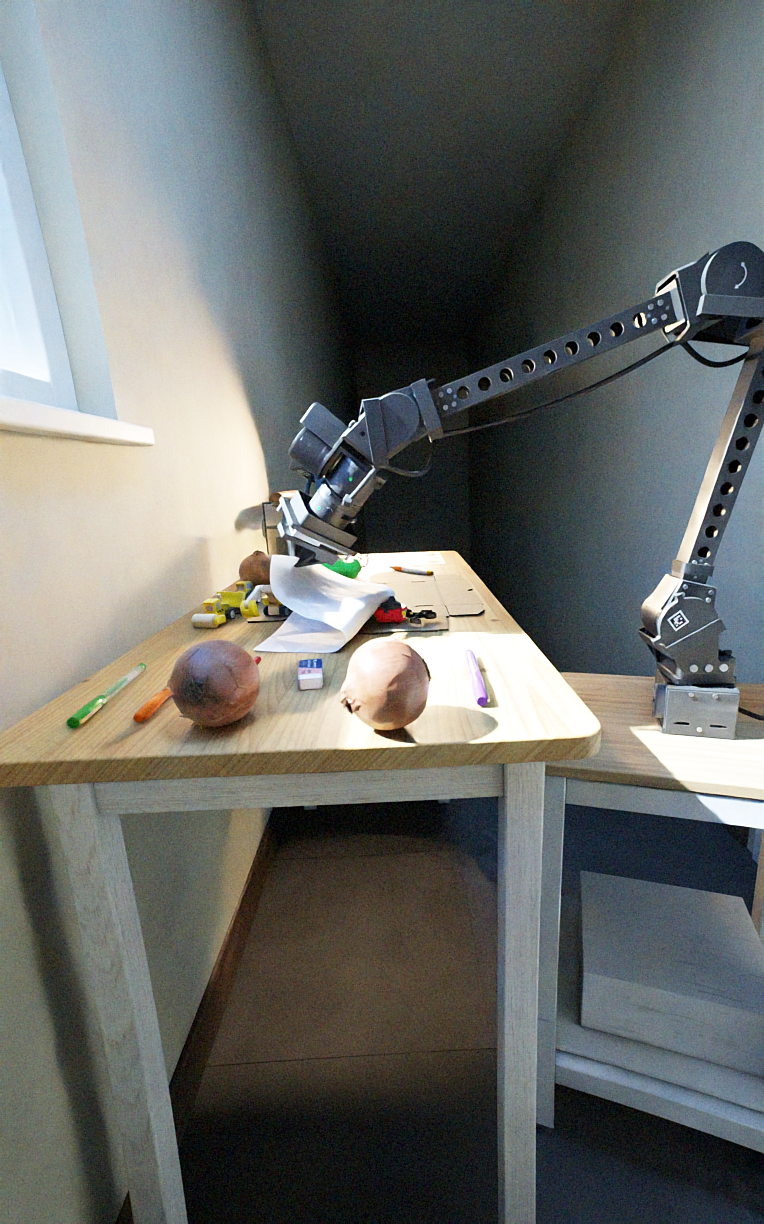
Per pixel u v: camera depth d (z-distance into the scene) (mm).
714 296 572
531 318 3173
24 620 529
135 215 811
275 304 1788
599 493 2249
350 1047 924
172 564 882
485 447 4994
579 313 2376
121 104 796
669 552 1687
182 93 1045
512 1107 567
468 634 696
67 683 591
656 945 809
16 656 516
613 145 1971
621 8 1824
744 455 636
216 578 1094
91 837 476
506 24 1848
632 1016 765
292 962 1091
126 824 701
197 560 994
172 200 956
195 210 1070
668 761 638
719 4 1376
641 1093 728
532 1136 578
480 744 417
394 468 639
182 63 1059
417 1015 972
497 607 830
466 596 901
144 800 475
